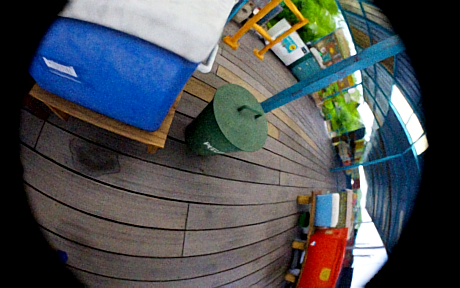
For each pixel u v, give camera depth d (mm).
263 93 1536
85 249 237
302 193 1569
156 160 635
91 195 375
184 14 83
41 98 137
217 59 1185
